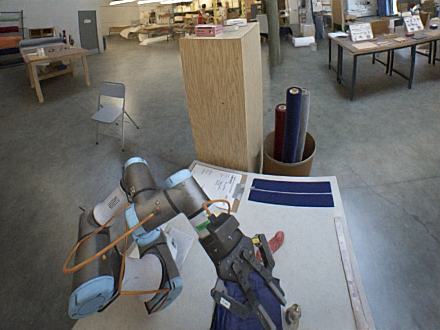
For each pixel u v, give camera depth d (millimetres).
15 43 2652
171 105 2464
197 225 130
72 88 2610
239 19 1124
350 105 1706
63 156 899
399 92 1462
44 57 2072
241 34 771
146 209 138
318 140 1290
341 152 1003
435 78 1257
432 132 621
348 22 4708
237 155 641
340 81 2387
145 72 4093
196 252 192
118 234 379
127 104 2380
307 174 690
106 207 151
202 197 181
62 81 2839
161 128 1820
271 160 760
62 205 426
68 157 915
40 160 715
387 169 586
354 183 621
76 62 4520
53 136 1122
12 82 2012
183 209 156
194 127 734
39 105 1636
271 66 3996
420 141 627
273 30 4019
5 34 2550
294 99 777
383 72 2196
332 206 281
